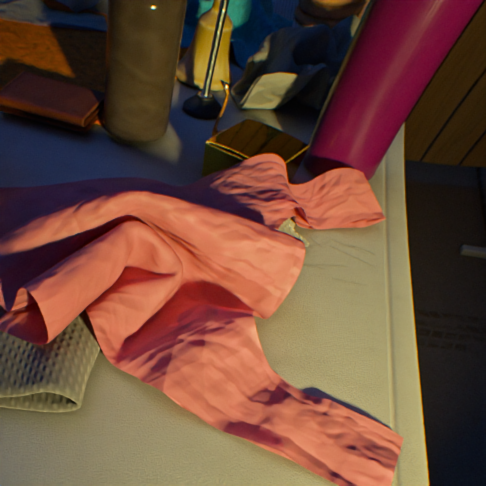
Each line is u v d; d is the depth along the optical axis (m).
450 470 1.217
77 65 0.632
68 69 0.622
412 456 0.312
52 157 0.497
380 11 0.429
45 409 0.303
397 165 0.550
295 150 0.477
